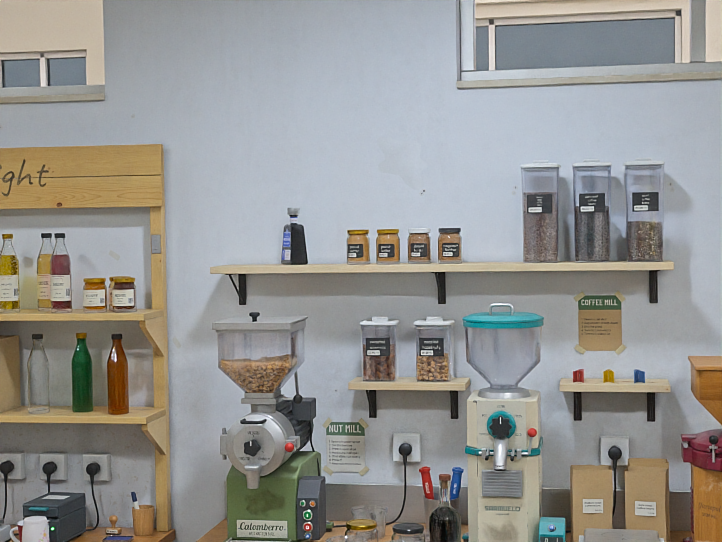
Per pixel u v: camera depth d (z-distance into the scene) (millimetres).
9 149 4171
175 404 4179
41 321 4251
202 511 4176
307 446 4105
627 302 3908
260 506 3677
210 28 4109
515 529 3533
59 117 4212
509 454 3514
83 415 4009
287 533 3665
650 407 3860
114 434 4220
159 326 4081
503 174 3960
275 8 4069
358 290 4056
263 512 3676
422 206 4009
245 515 3686
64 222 4223
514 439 3524
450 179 3990
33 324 4256
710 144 3846
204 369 4157
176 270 4161
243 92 4098
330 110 4050
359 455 4074
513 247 3963
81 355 4230
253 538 3685
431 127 3994
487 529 3547
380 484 4054
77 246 4218
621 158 3894
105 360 4216
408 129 4008
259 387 3649
